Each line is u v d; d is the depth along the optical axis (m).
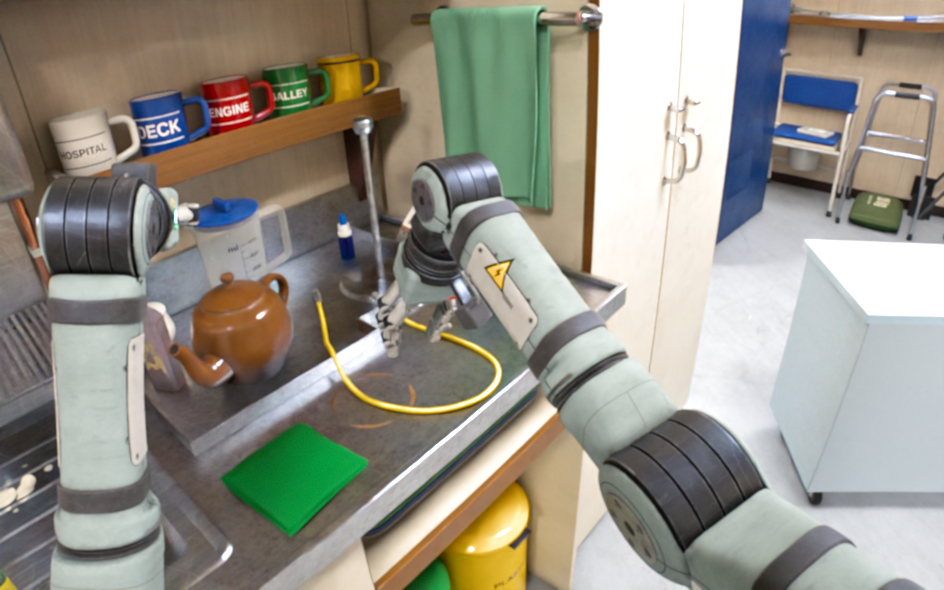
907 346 1.236
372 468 0.620
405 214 1.257
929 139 2.846
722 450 0.335
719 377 2.121
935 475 1.414
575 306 0.430
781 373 1.750
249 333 0.705
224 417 0.701
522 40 0.809
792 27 3.551
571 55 0.851
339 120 0.963
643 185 1.079
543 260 0.452
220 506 0.573
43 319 0.709
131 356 0.340
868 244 1.533
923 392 1.291
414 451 0.641
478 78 0.869
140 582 0.332
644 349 1.354
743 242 3.157
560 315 0.422
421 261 0.551
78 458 0.319
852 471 1.443
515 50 0.821
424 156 1.147
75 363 0.317
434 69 1.037
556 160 0.950
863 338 1.246
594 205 0.940
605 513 1.611
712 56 1.210
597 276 0.956
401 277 0.586
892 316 1.204
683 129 1.165
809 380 1.538
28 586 0.483
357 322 0.860
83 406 0.320
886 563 1.357
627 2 0.847
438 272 0.557
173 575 0.493
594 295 0.925
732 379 2.104
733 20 1.269
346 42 1.078
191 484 0.601
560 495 1.235
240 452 0.646
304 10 0.984
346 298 0.958
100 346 0.322
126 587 0.323
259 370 0.733
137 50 0.783
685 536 0.316
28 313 0.727
